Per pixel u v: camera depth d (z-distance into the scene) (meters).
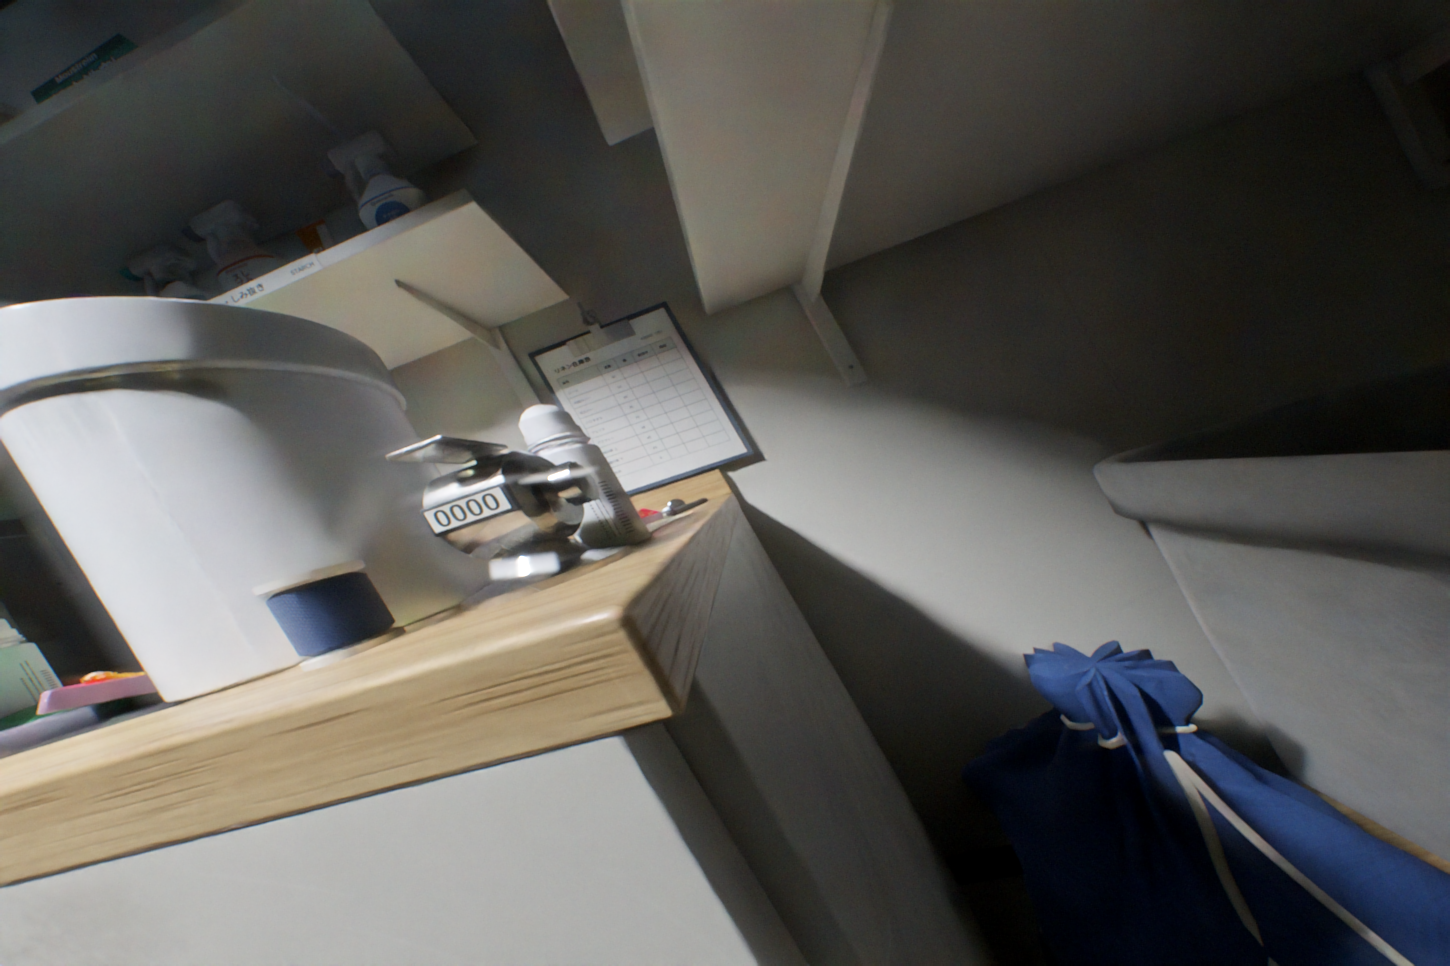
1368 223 0.516
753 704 0.126
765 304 0.599
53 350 0.134
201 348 0.149
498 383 0.651
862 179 0.394
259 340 0.161
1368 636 0.351
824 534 0.621
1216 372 0.548
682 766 0.090
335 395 0.178
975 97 0.336
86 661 0.785
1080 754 0.379
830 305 0.590
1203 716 0.590
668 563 0.118
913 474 0.600
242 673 0.140
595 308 0.624
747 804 0.096
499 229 0.440
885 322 0.584
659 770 0.081
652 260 0.609
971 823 0.639
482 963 0.085
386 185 0.472
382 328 0.542
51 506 0.142
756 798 0.096
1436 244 0.511
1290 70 0.442
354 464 0.172
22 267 0.574
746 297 0.572
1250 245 0.531
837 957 0.098
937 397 0.587
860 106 0.292
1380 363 0.529
